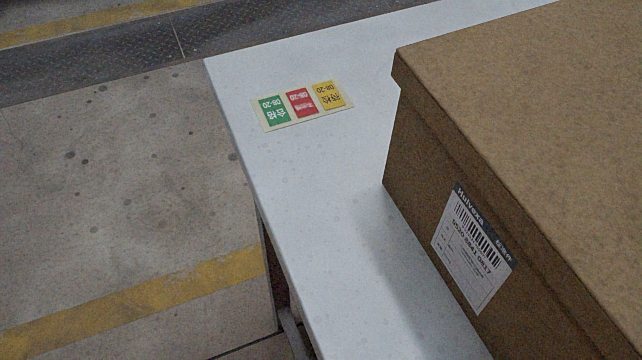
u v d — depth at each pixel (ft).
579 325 0.969
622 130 1.097
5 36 6.505
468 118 1.108
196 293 4.489
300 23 6.768
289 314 3.888
